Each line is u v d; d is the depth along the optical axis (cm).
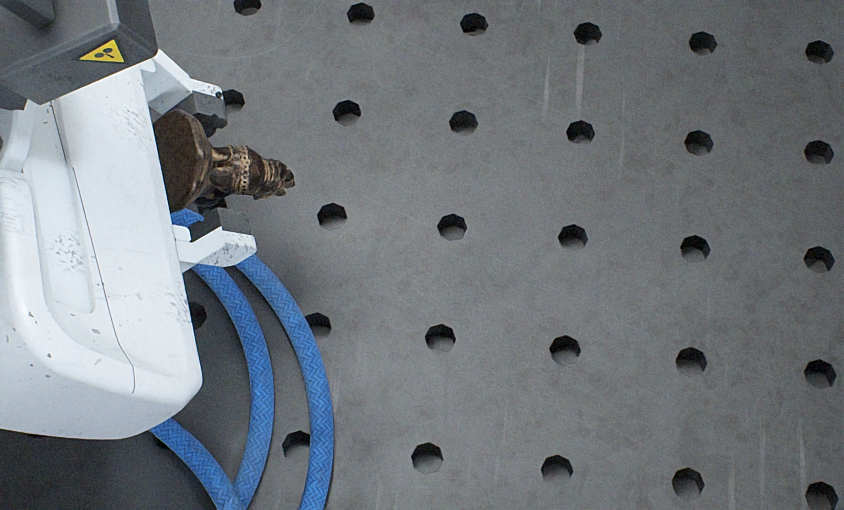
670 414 58.9
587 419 58.8
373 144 63.7
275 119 64.2
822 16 66.5
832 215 62.5
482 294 60.9
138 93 51.4
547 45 65.8
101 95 50.0
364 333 60.2
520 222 62.3
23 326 42.7
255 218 62.2
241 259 54.6
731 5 66.7
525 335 60.2
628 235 62.1
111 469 57.8
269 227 62.1
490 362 59.7
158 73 54.4
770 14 66.6
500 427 58.6
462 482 57.7
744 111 64.5
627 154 63.6
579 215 62.4
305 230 62.0
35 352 42.9
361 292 60.9
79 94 49.2
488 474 57.8
